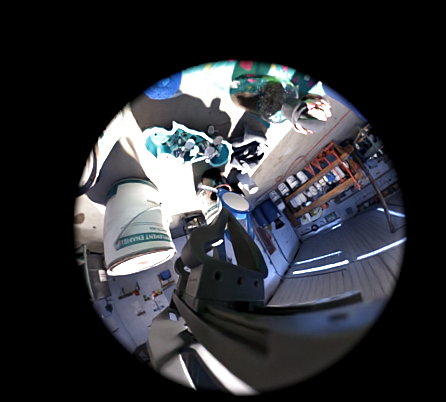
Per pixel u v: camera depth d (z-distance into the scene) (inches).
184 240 91.91
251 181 12.35
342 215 173.02
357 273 53.62
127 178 4.37
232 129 6.16
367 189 102.48
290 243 215.59
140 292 47.69
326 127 30.93
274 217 129.53
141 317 37.46
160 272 66.63
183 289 2.12
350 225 137.30
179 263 2.41
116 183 3.77
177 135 4.23
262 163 52.29
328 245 147.54
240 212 4.50
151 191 6.28
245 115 5.14
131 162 3.77
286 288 121.00
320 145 50.39
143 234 4.45
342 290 54.44
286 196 112.09
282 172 75.09
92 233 15.92
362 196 120.26
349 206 153.16
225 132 6.22
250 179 12.20
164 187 8.15
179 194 10.55
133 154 3.45
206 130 5.32
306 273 123.88
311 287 90.61
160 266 68.94
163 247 5.55
